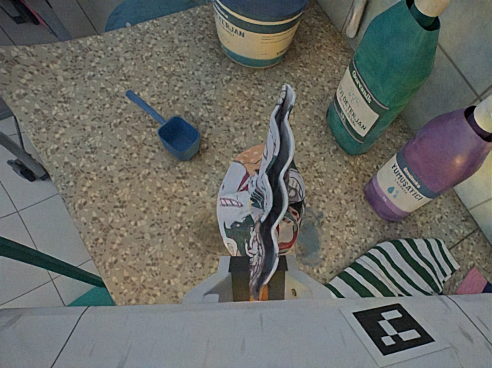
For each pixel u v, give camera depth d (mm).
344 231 547
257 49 541
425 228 579
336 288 503
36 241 1265
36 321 98
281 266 148
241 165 191
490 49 436
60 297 1235
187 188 511
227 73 578
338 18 637
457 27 457
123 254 468
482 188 555
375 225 561
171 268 477
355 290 498
